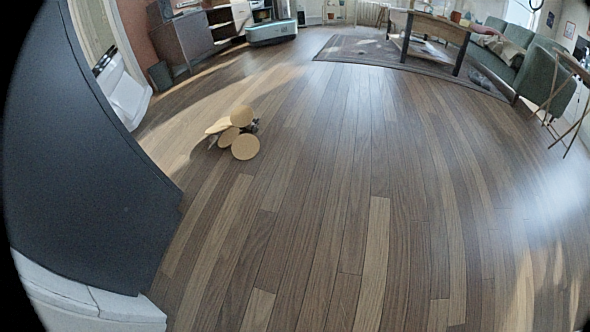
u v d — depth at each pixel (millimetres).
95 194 163
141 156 274
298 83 908
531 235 279
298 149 577
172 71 1281
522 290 188
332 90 836
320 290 312
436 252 336
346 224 408
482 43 933
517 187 407
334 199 454
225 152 587
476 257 302
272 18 2298
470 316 211
